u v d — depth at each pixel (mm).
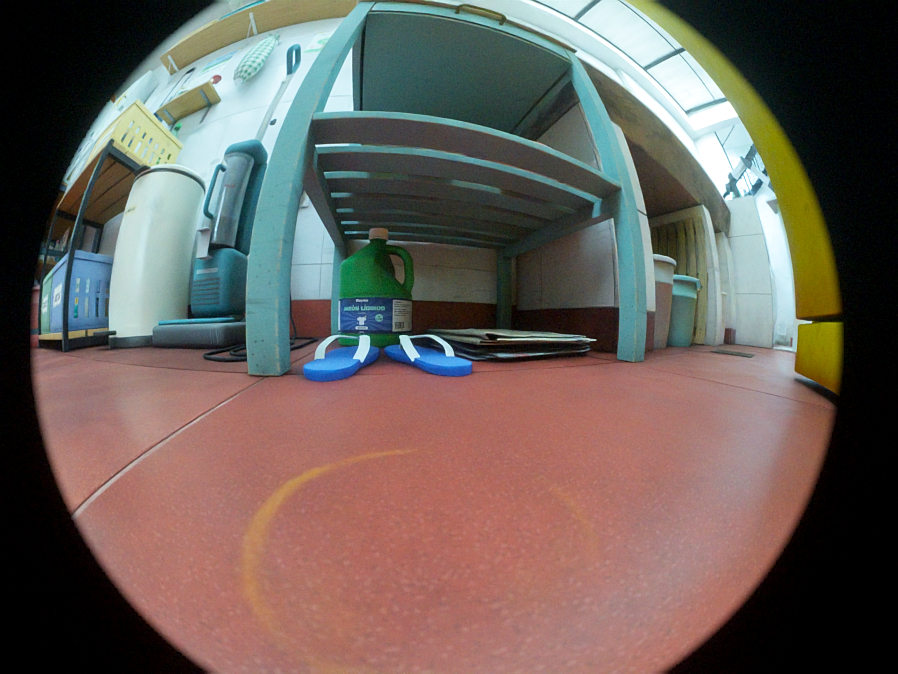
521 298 773
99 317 232
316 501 60
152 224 276
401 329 467
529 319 733
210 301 408
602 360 337
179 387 131
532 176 328
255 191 478
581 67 260
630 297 312
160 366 180
